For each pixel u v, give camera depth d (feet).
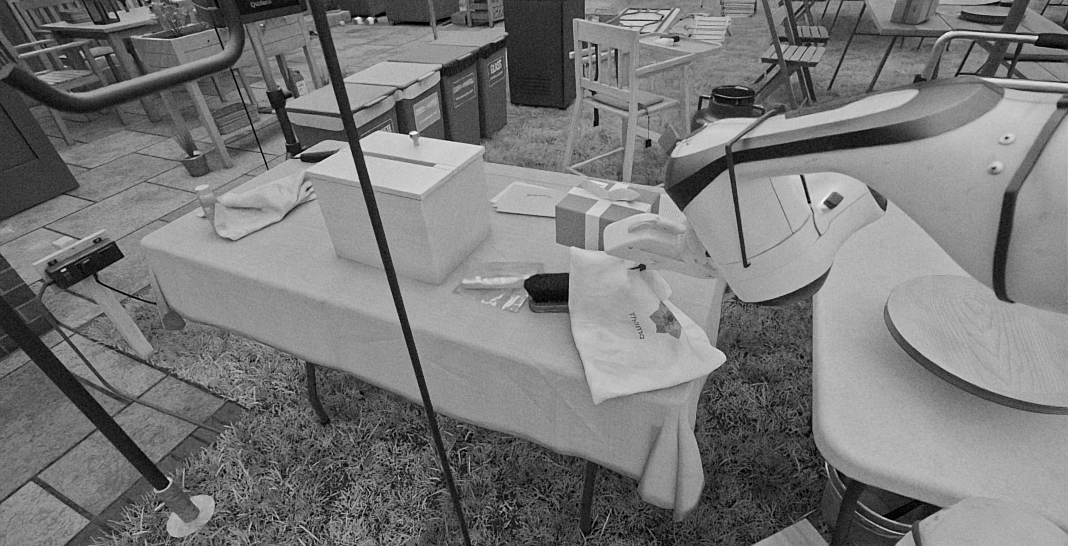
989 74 5.817
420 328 2.746
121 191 10.193
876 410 2.145
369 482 4.619
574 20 6.831
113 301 5.674
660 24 19.186
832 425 2.100
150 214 9.273
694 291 2.855
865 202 1.428
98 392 5.728
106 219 9.211
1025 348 2.129
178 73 0.911
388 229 2.940
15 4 13.845
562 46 11.511
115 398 5.653
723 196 1.361
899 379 2.272
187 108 14.591
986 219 0.806
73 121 14.208
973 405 2.135
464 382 2.792
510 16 11.617
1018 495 1.811
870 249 3.092
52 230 8.994
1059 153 0.727
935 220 0.888
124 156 11.754
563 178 4.101
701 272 2.240
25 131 9.473
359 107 7.252
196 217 3.920
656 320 2.320
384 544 4.164
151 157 11.603
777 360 5.462
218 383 5.649
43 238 8.757
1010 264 0.804
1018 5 5.395
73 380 3.355
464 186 3.034
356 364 3.178
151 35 9.882
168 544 4.252
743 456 4.571
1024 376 2.011
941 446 1.989
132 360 6.131
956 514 1.226
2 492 4.740
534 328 2.684
